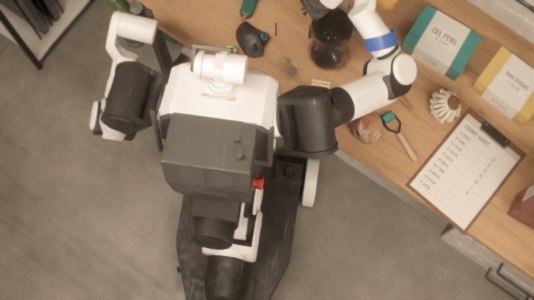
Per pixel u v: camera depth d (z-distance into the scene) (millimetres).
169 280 2921
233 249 2607
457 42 2143
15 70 3164
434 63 2159
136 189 3021
